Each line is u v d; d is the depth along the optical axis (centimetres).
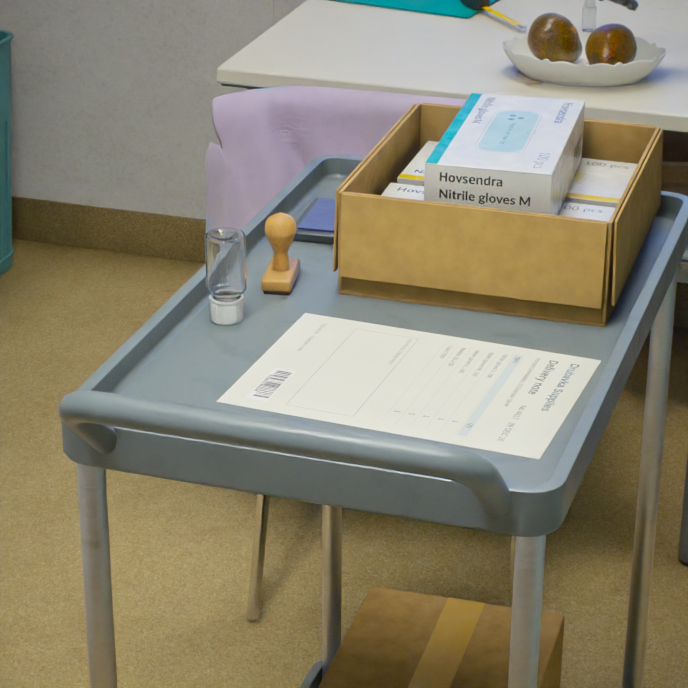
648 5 325.7
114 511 320.6
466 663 227.2
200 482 166.2
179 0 393.1
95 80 406.4
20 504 322.5
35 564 305.5
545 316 192.8
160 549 309.8
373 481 160.7
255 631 288.7
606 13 320.9
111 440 166.2
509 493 156.9
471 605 238.4
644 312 189.0
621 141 214.2
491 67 292.9
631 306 196.1
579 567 305.3
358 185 199.2
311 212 215.5
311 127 253.7
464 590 299.1
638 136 213.4
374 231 193.9
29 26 406.0
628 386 363.2
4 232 406.8
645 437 228.3
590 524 317.3
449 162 193.0
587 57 284.8
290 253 208.3
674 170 303.0
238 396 177.4
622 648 284.9
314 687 255.4
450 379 180.8
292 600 296.4
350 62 294.8
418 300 196.2
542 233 188.8
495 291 192.5
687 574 303.4
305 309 195.1
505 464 166.0
